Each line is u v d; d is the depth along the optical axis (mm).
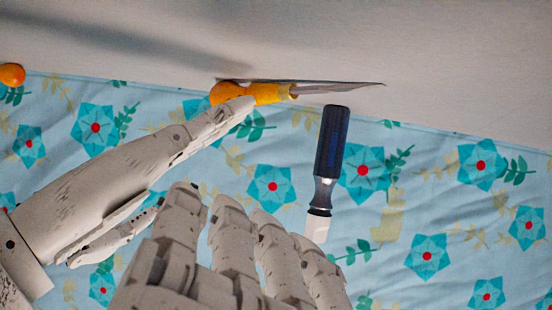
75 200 156
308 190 473
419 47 134
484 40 110
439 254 468
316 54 178
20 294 131
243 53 202
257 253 132
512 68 132
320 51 170
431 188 463
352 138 466
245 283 91
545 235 457
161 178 484
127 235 267
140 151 178
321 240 409
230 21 143
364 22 119
